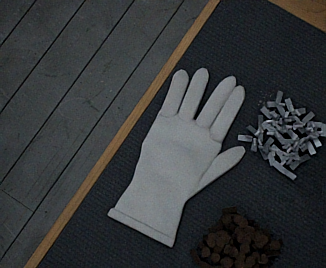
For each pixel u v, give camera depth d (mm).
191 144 627
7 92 1605
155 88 657
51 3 1675
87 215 619
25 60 1629
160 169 620
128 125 646
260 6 680
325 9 895
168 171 618
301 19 678
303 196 620
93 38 1643
